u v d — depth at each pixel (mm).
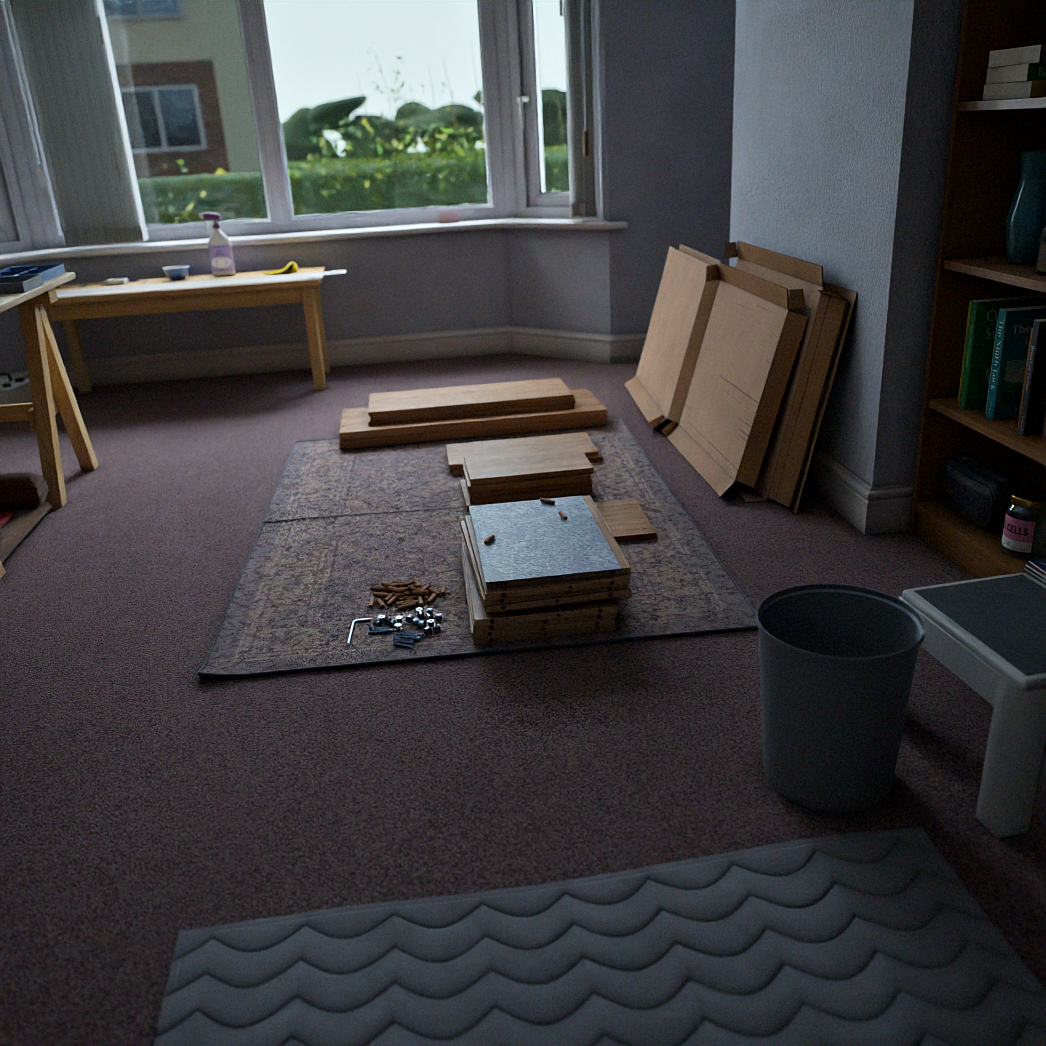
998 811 1406
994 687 1411
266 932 1315
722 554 2372
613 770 1606
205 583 2378
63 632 2176
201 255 4311
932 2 2013
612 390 3872
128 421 3832
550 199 4402
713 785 1557
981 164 2104
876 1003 1159
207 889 1401
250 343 4478
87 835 1526
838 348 2443
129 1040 1171
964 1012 1141
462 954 1262
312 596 2261
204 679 1951
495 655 1977
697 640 1990
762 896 1326
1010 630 1478
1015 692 1366
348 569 2390
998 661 1403
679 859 1406
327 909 1345
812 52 2501
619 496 2755
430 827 1499
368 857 1445
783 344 2573
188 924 1340
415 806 1548
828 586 1570
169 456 3369
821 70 2460
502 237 4448
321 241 4354
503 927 1301
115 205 4214
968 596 1587
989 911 1284
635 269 4185
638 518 2554
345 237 4329
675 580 2236
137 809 1579
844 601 1568
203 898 1384
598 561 2024
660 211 4109
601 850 1432
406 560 2421
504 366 4363
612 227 4074
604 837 1457
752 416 2665
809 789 1476
